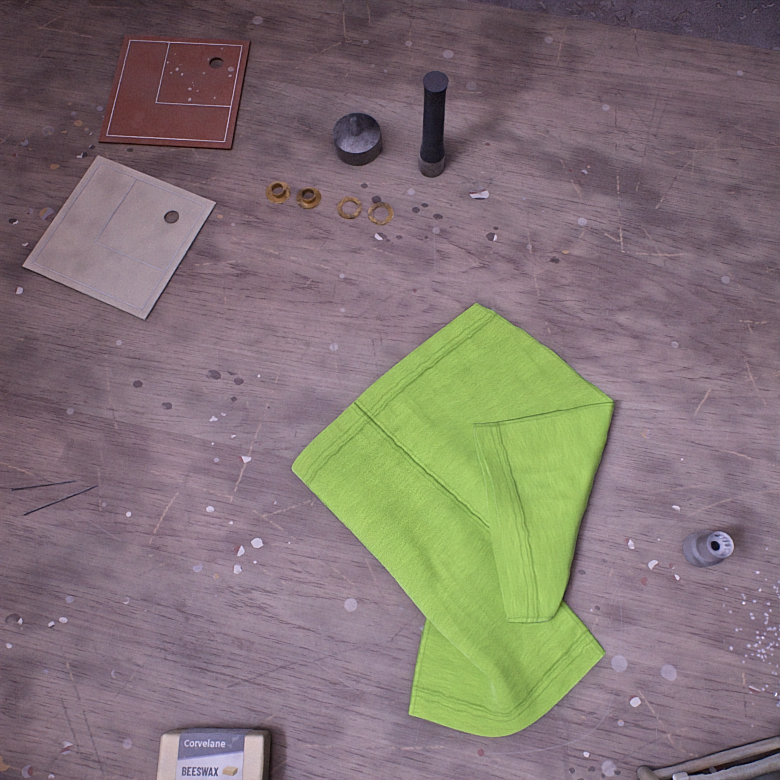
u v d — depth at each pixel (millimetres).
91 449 672
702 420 668
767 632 608
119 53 819
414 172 760
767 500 643
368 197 752
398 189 754
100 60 817
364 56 810
